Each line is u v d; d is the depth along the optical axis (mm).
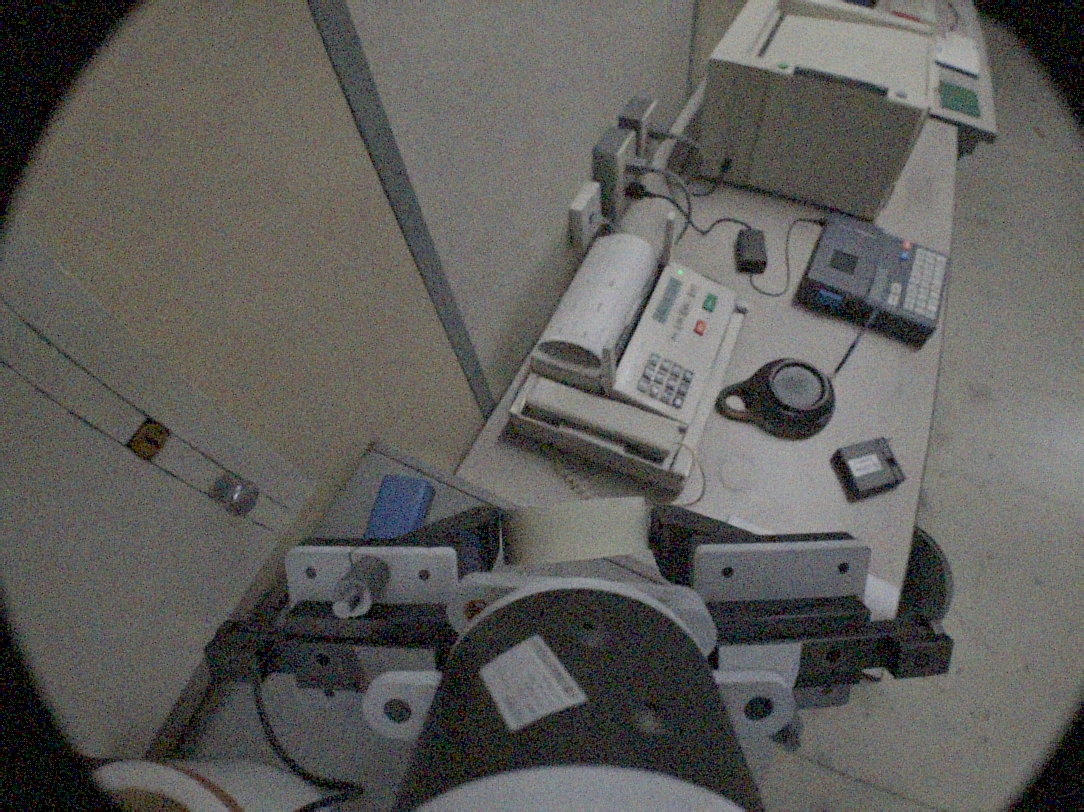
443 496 493
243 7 254
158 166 252
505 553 185
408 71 390
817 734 1099
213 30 246
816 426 689
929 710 1092
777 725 99
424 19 381
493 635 86
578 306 688
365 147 383
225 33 253
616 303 687
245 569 332
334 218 383
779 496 670
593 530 170
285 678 421
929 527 1302
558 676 70
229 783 268
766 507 664
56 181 205
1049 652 1108
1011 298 1643
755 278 853
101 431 215
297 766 382
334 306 418
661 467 637
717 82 816
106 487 224
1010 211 1852
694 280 763
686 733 63
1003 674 1104
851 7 871
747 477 686
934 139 1015
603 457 685
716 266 873
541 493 699
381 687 99
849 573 122
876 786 1030
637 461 646
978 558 1248
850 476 653
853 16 873
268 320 362
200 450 270
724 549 122
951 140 1012
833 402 697
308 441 446
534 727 61
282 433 414
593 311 675
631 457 647
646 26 777
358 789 326
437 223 501
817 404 680
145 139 240
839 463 674
